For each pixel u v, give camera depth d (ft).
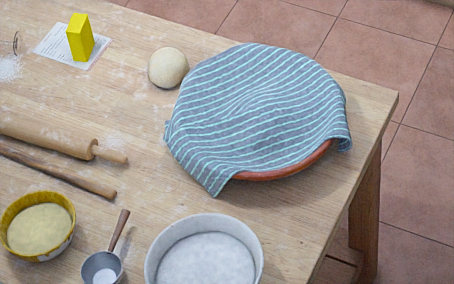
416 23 12.881
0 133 8.207
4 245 7.224
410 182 11.137
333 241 9.875
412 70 12.313
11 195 7.839
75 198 7.799
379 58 12.472
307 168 7.927
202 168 7.645
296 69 8.319
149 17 9.190
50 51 8.922
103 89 8.588
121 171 7.967
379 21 12.930
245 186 7.825
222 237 7.283
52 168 7.912
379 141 8.231
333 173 7.884
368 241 9.605
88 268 7.282
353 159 7.974
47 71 8.757
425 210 10.870
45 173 7.979
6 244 7.293
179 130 7.798
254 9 13.163
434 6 13.089
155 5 13.279
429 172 11.224
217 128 7.910
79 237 7.547
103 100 8.500
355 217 9.426
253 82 8.325
